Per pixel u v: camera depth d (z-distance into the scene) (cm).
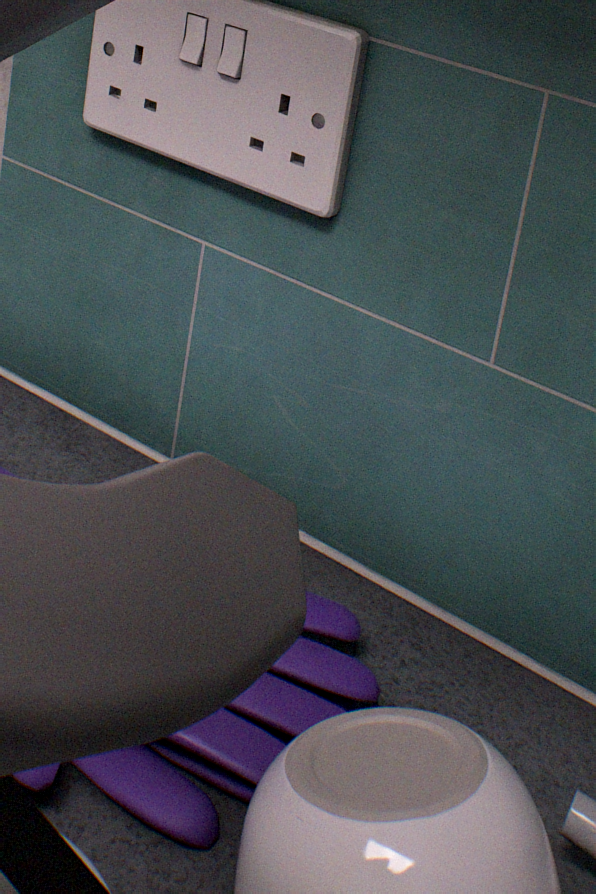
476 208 54.2
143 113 62.7
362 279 57.7
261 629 12.9
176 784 45.2
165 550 11.6
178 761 46.8
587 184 51.4
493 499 55.2
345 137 56.8
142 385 65.8
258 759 45.6
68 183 67.2
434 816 37.6
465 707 52.1
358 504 59.1
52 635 9.8
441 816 37.6
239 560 12.9
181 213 63.2
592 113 51.0
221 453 63.3
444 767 40.0
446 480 56.4
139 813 44.4
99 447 65.8
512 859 37.6
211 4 59.7
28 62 67.9
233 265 61.7
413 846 37.0
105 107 64.0
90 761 46.0
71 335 68.2
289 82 57.7
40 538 10.1
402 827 37.3
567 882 44.9
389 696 52.0
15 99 68.8
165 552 11.6
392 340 57.2
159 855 43.5
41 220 68.6
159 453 65.5
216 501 12.9
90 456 65.0
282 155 58.4
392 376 57.4
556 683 54.1
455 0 53.8
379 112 56.4
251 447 62.2
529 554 54.5
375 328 57.6
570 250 52.1
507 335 54.0
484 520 55.5
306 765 40.3
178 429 64.7
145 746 46.9
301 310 59.8
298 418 60.5
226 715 47.4
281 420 61.0
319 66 56.8
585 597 53.3
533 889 37.7
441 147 54.8
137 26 62.3
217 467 13.1
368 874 36.6
